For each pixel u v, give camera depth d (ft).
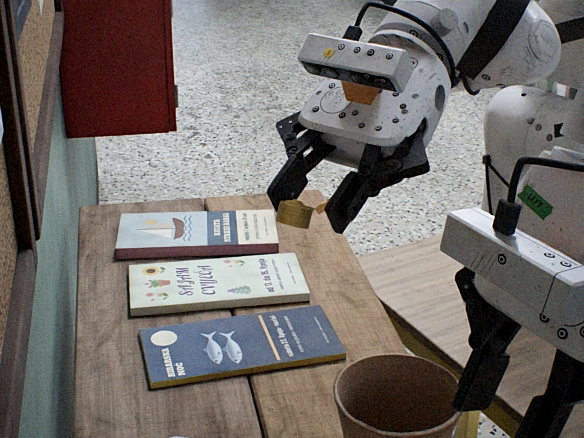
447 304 4.125
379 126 2.267
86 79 4.713
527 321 1.681
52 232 3.499
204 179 10.347
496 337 1.809
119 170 10.537
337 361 3.105
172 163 10.753
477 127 12.041
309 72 2.341
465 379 1.792
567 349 1.616
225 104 12.698
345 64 2.228
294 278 3.530
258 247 3.768
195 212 4.014
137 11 4.609
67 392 3.614
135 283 3.474
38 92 2.880
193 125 11.921
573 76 3.533
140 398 2.900
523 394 3.532
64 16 4.544
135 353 3.124
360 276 3.634
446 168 10.762
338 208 2.195
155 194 9.957
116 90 4.773
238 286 3.467
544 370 3.678
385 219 9.496
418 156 2.235
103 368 3.042
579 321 1.596
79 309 3.372
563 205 1.630
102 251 3.782
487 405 1.857
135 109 4.842
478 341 1.793
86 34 4.608
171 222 3.921
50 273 3.275
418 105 2.286
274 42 15.672
